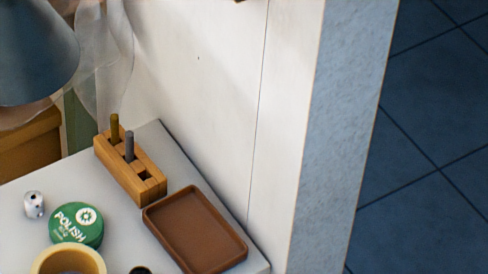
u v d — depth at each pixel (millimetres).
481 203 2565
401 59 2854
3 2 1191
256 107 1382
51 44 1229
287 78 1282
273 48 1284
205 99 1511
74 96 1797
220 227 1556
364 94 1302
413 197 2578
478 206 2560
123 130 1627
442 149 2667
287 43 1251
